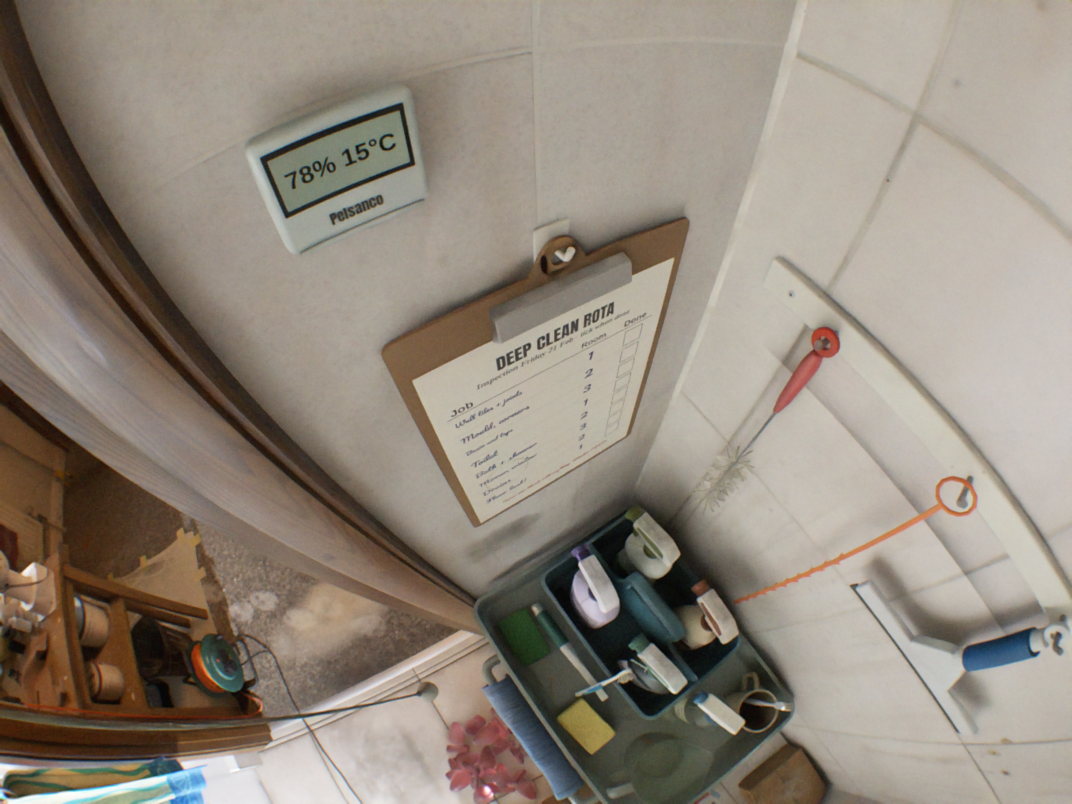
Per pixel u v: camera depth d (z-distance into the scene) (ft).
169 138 0.319
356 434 0.902
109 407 0.437
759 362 1.370
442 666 4.474
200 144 0.351
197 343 0.498
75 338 0.334
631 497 3.010
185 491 0.684
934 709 1.055
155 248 0.393
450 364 0.865
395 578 1.502
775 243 1.086
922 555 1.006
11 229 0.200
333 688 4.201
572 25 0.498
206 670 3.453
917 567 1.036
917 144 0.605
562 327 0.994
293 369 0.680
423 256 0.683
